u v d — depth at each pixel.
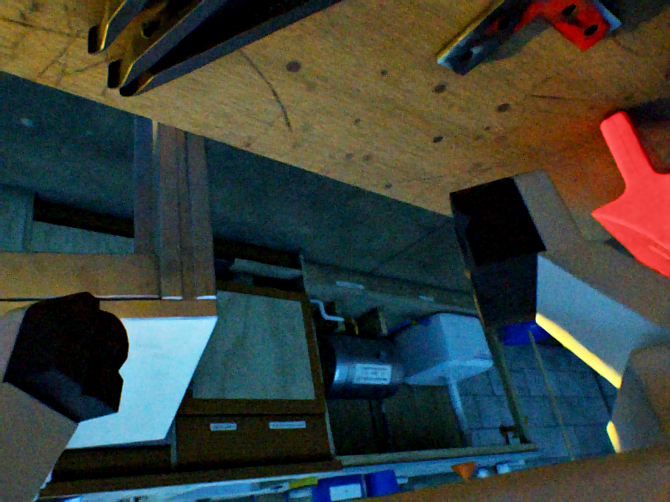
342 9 0.221
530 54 0.260
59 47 0.216
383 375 2.552
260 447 1.790
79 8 0.203
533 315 0.086
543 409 4.018
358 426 2.782
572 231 0.074
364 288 2.599
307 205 2.027
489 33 0.239
